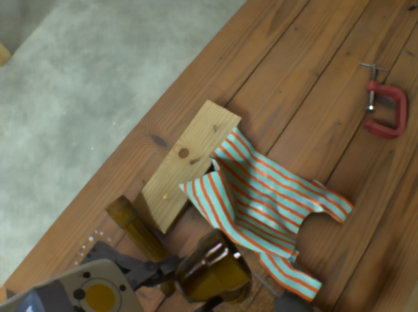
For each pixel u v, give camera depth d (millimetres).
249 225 686
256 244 660
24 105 1834
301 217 708
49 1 2101
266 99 828
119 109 1827
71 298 222
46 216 1622
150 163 769
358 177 761
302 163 772
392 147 787
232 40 890
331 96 834
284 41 891
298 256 700
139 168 764
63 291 154
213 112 772
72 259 694
